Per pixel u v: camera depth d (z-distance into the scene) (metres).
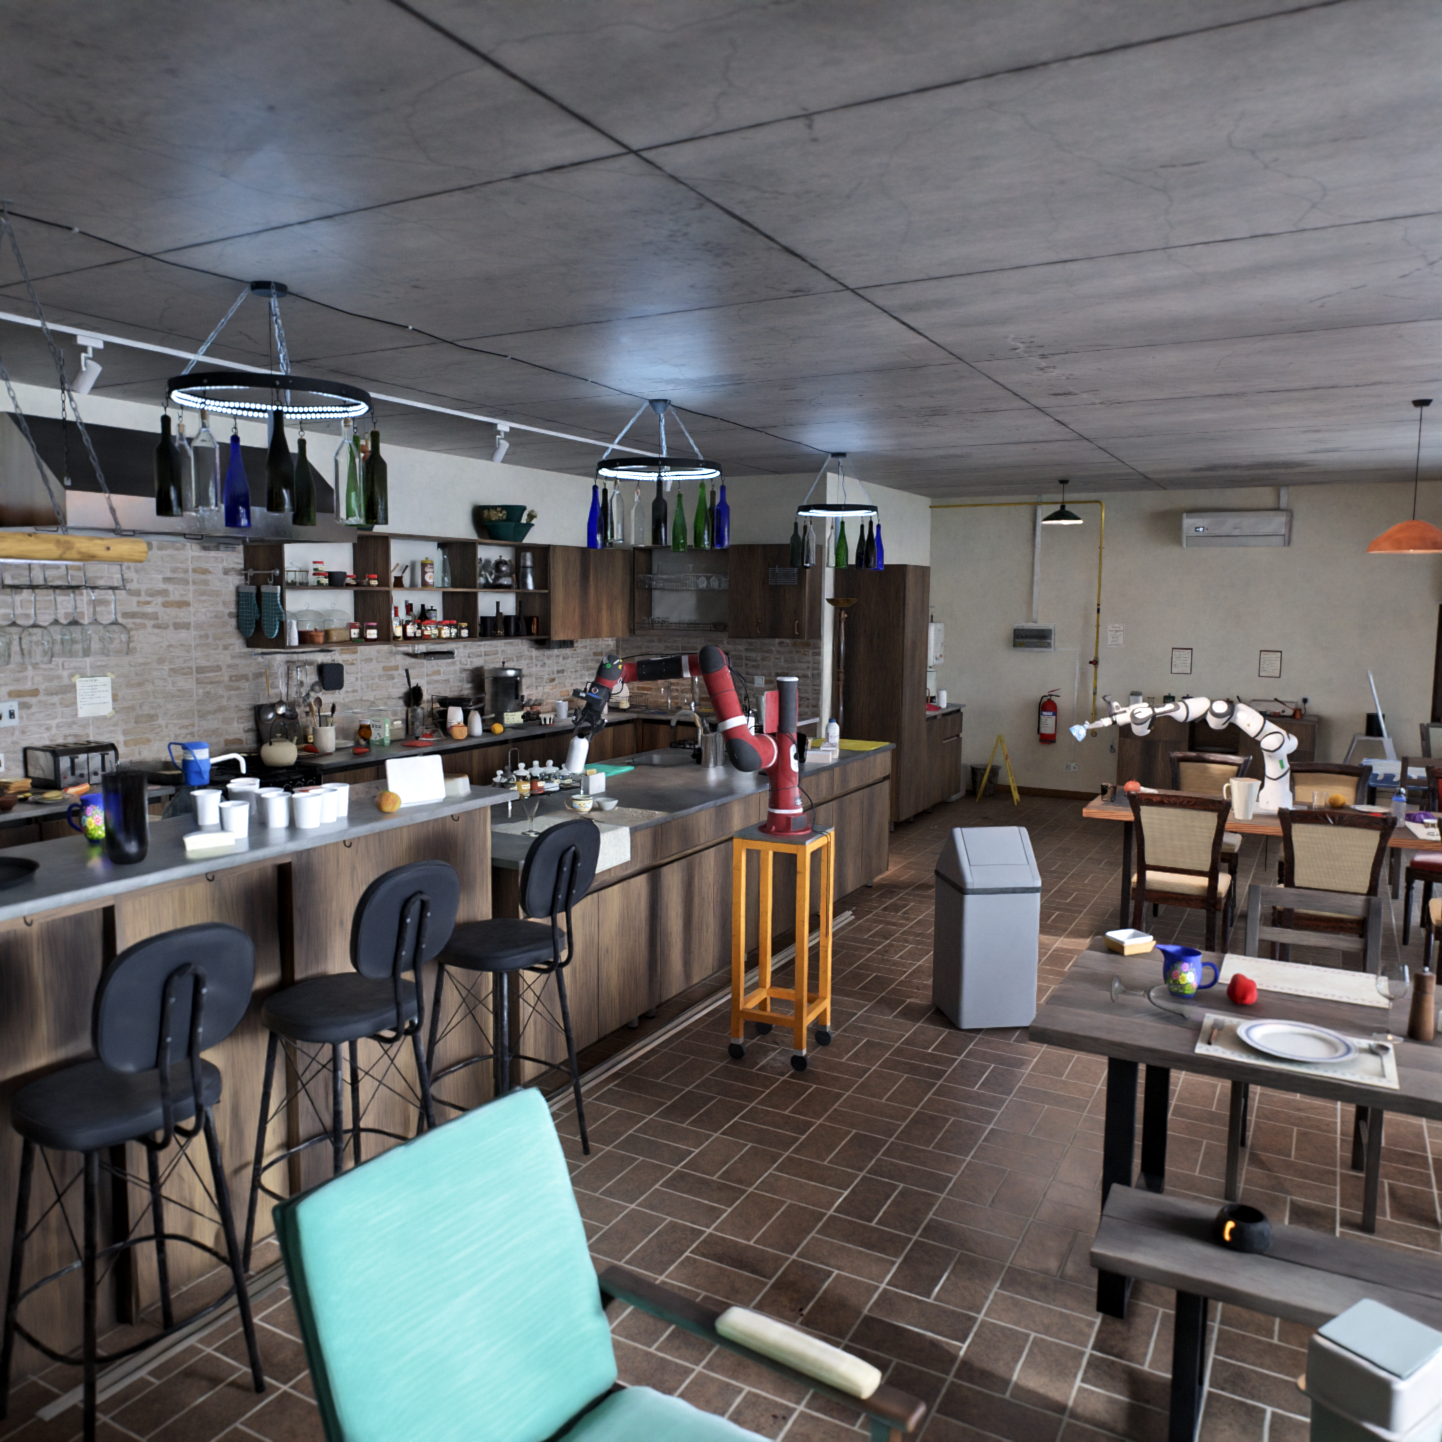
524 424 6.466
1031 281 3.461
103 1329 2.840
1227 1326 2.900
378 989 3.118
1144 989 3.172
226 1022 2.438
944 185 2.665
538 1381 1.961
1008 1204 3.475
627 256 3.246
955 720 10.042
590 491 9.385
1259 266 3.284
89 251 3.248
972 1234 3.309
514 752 7.762
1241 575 9.713
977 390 5.277
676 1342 2.817
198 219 2.959
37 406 5.414
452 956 3.474
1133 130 2.343
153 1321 2.879
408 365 4.826
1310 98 2.186
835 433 6.702
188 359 4.640
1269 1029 2.832
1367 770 6.405
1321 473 8.536
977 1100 4.193
